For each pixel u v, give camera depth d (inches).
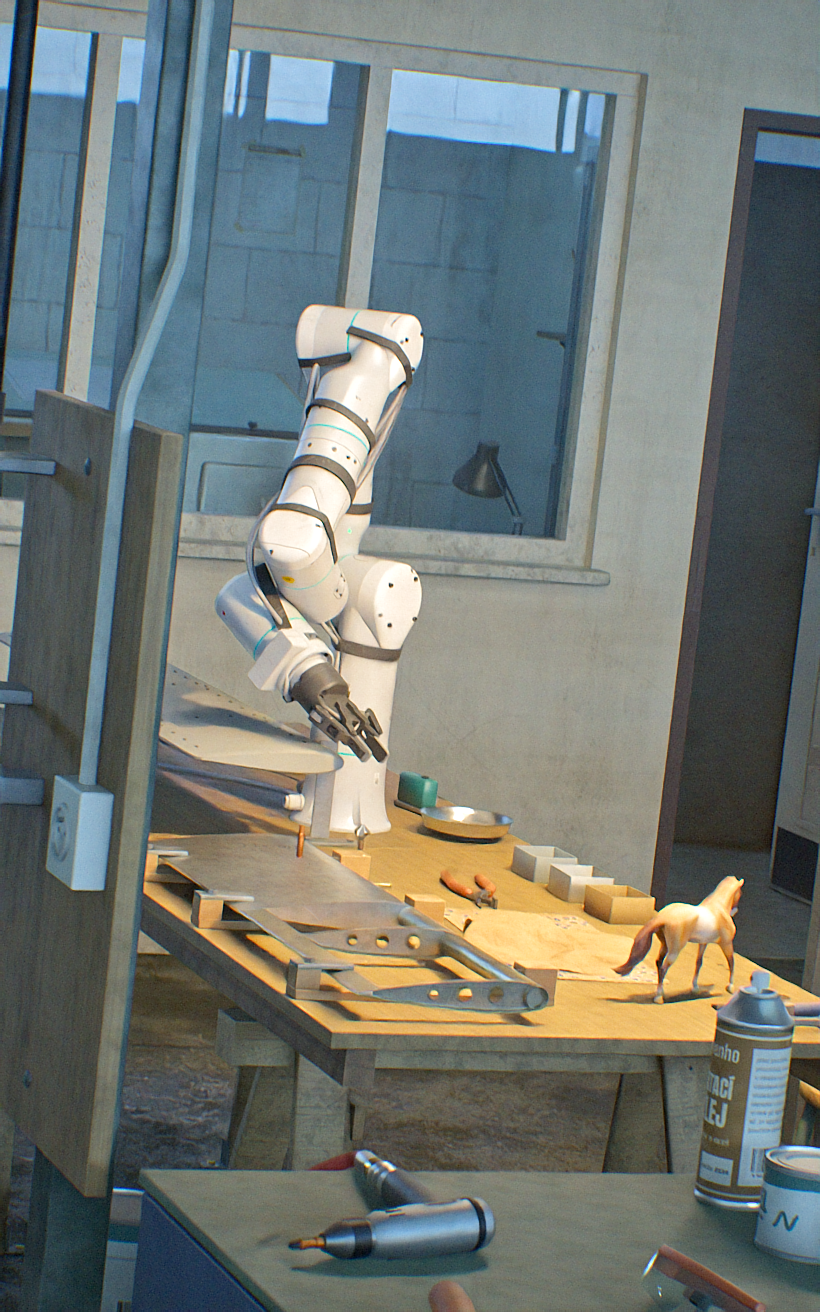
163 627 126.70
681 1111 205.87
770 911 400.94
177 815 237.30
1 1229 250.72
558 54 347.11
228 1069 307.05
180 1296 121.54
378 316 234.75
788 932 390.50
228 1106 295.29
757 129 354.93
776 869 412.23
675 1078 205.99
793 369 432.35
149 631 126.54
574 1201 127.67
